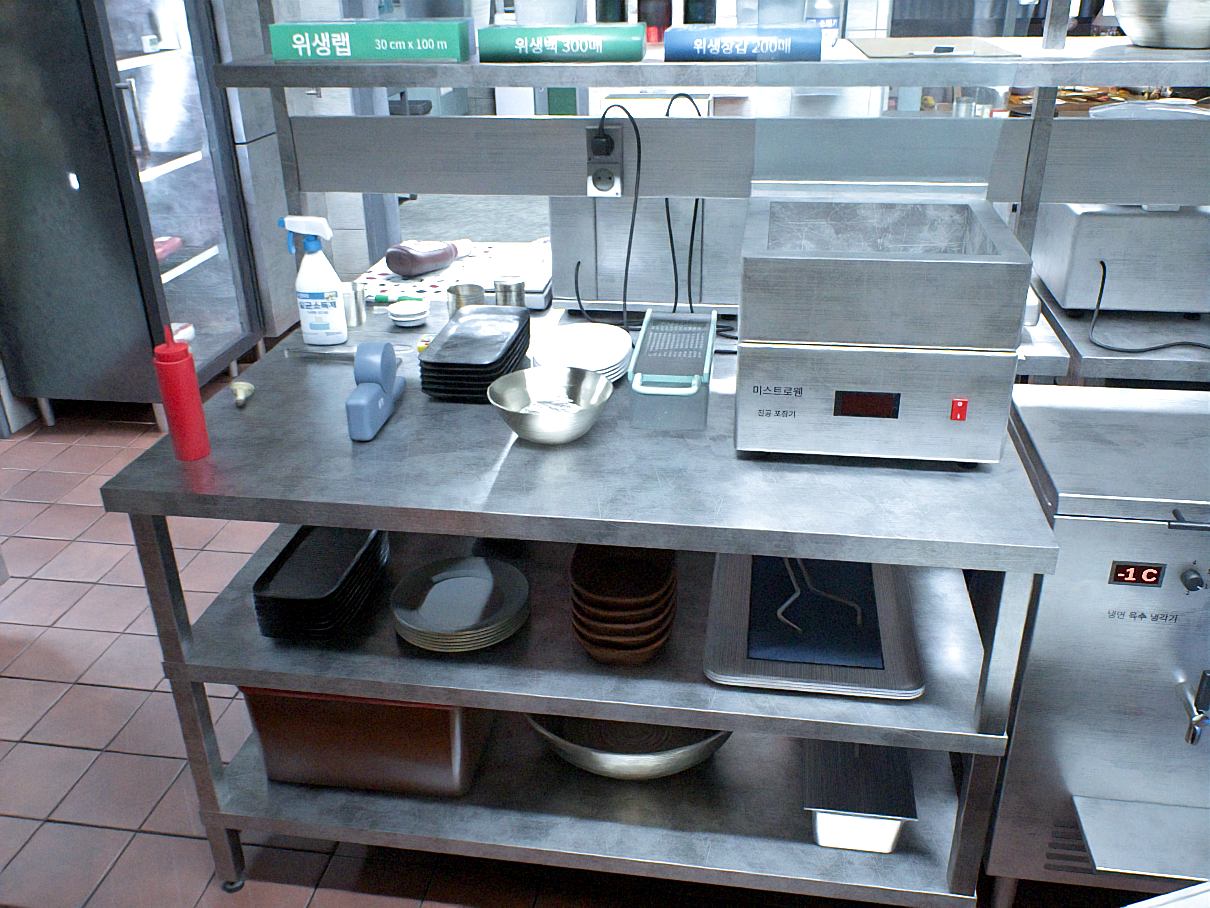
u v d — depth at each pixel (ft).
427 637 5.503
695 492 4.878
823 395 4.906
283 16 13.655
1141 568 4.877
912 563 4.516
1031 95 18.686
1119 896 6.163
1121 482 4.877
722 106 13.870
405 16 6.188
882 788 5.619
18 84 10.641
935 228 5.567
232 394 6.064
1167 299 6.737
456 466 5.172
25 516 10.589
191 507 5.009
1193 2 5.197
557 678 5.386
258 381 6.236
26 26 10.368
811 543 4.553
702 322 6.052
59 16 10.271
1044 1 25.039
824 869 5.563
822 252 4.711
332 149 6.471
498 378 5.822
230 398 6.011
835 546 4.541
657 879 6.349
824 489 4.878
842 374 4.847
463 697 5.353
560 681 5.364
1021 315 4.604
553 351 6.260
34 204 11.192
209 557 9.803
